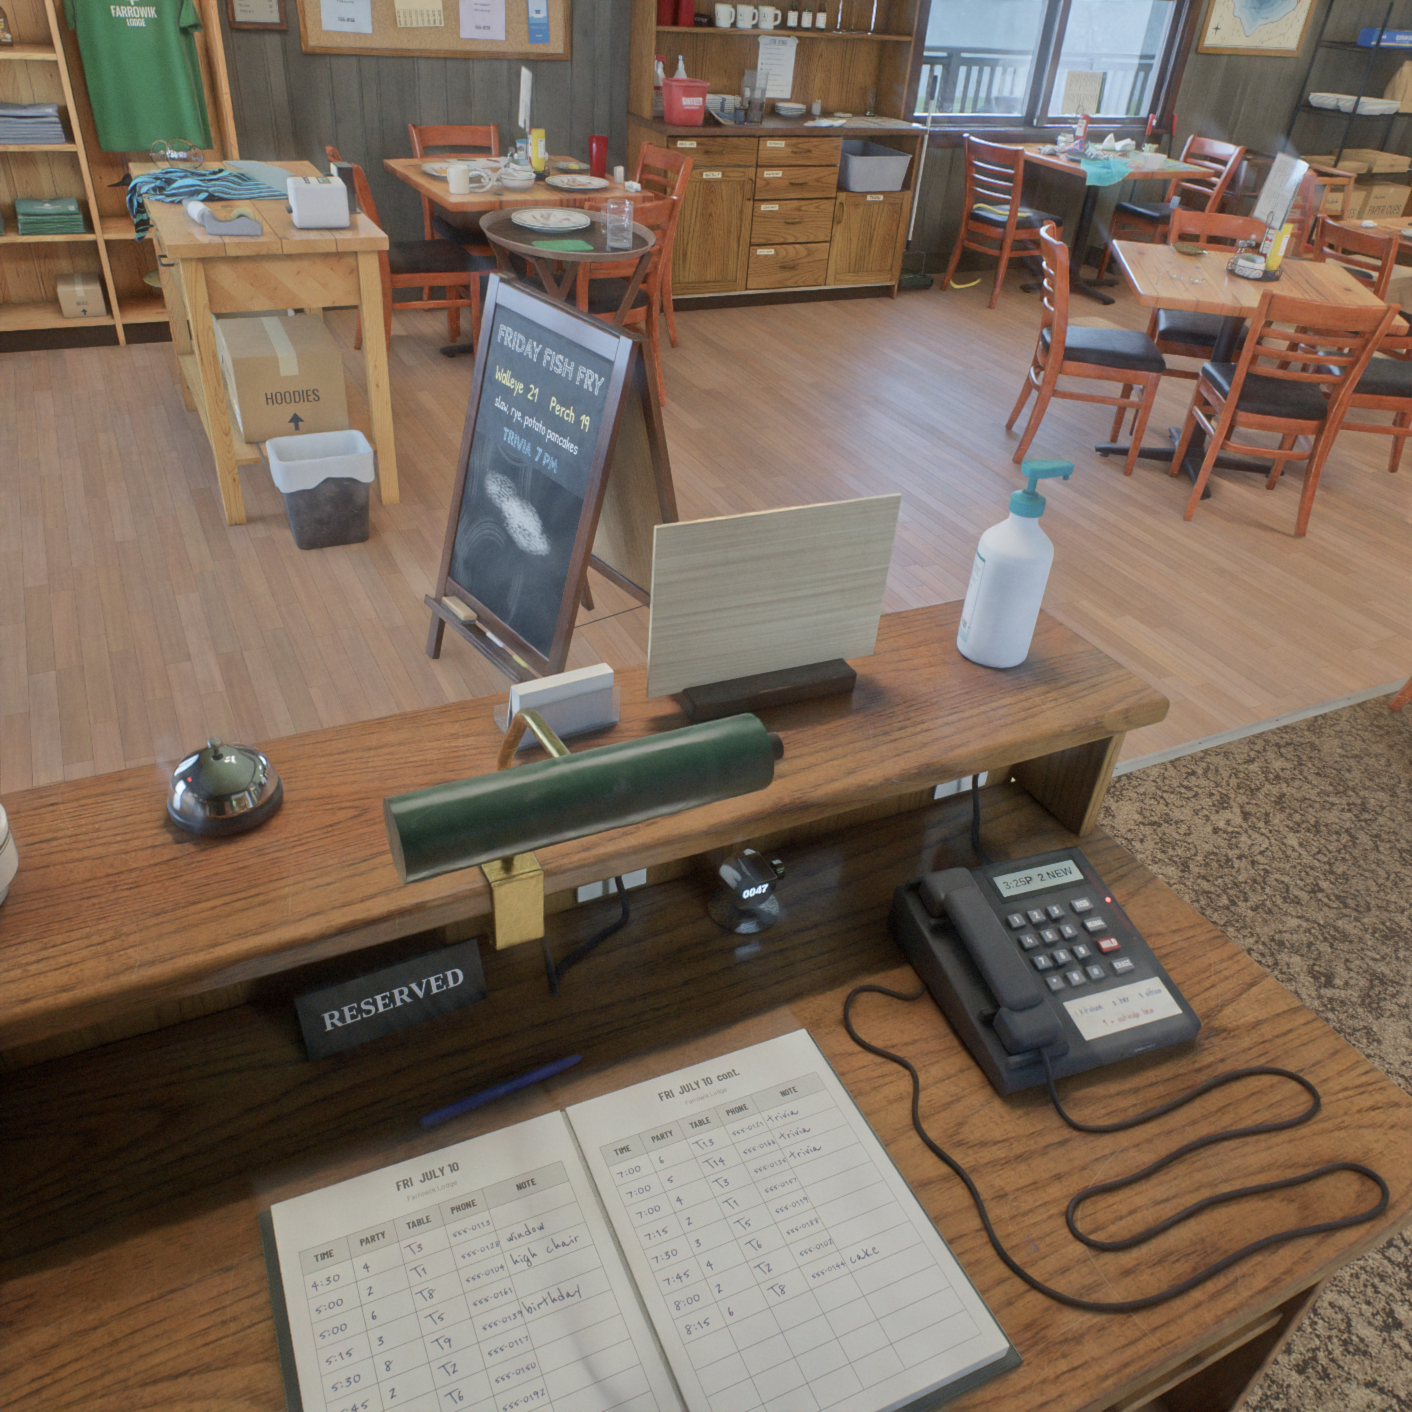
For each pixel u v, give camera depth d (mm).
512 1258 775
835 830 1194
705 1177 835
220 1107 873
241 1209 807
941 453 4683
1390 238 4732
